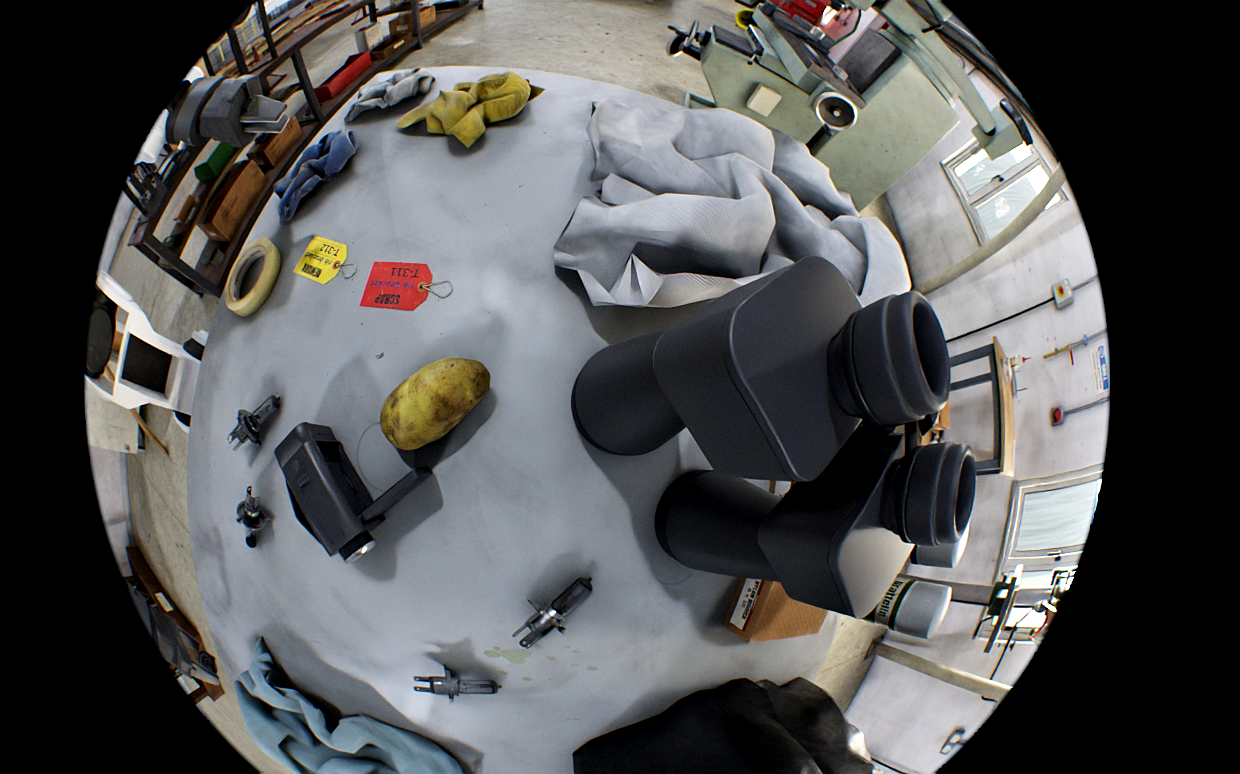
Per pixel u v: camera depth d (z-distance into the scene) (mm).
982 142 392
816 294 114
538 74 402
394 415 236
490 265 327
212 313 808
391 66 1237
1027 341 646
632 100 421
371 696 205
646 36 1719
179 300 720
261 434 242
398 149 331
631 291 295
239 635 156
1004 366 616
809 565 115
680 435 332
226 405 231
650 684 276
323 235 294
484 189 341
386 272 303
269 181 842
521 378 313
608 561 297
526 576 281
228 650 130
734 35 794
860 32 1356
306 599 219
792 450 100
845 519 107
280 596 207
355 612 233
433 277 313
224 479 214
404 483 232
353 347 285
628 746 221
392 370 290
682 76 1613
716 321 116
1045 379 485
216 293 729
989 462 639
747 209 285
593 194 348
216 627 136
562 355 324
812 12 1582
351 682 204
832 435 104
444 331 307
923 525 77
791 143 396
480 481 290
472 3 1373
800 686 275
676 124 349
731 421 119
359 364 284
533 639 238
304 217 291
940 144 1084
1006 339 837
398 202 319
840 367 100
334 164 274
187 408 256
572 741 242
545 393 315
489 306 319
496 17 1516
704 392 125
